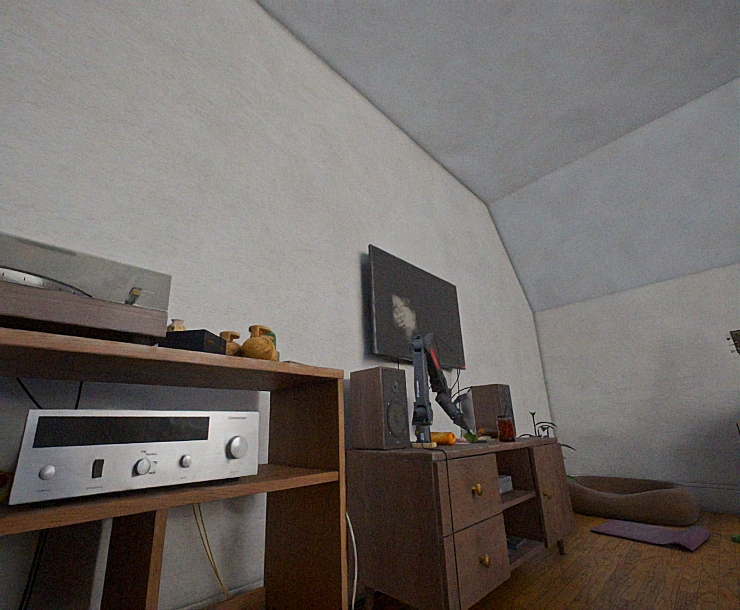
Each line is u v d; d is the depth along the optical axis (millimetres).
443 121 2468
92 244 1028
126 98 1190
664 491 2295
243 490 729
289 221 1588
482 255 3092
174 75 1337
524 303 3604
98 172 1081
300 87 1843
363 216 1988
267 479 795
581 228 3090
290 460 1082
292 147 1704
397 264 1951
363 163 2101
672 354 2843
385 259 1881
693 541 1843
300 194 1673
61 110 1046
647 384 2930
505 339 3050
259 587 1074
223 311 1271
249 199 1458
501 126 2524
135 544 679
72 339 575
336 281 1719
